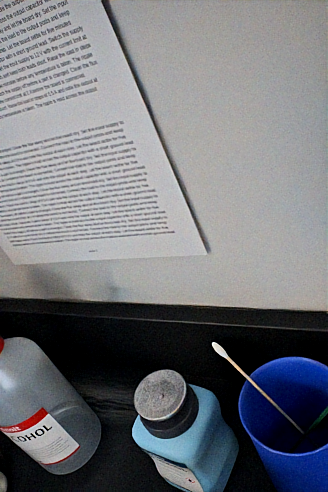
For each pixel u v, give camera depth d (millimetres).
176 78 253
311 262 315
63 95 282
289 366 318
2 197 377
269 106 245
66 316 451
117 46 246
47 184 346
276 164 269
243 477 356
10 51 273
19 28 260
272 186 281
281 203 288
